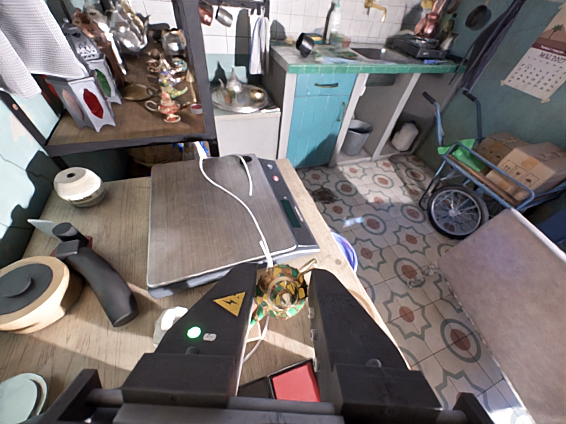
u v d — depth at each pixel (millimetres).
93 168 723
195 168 528
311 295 144
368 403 71
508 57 1522
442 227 1613
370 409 72
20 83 149
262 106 1456
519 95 1507
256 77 1709
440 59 1679
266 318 374
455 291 1002
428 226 1673
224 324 103
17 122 457
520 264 755
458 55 1798
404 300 1264
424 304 1261
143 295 377
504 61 1545
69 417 69
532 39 1402
